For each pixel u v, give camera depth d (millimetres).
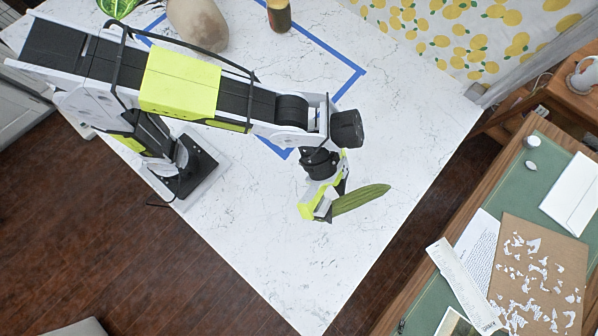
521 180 623
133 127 332
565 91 879
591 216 593
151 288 1225
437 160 674
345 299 581
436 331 530
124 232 1299
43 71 204
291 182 657
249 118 284
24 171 1389
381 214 635
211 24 647
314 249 611
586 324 535
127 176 1381
